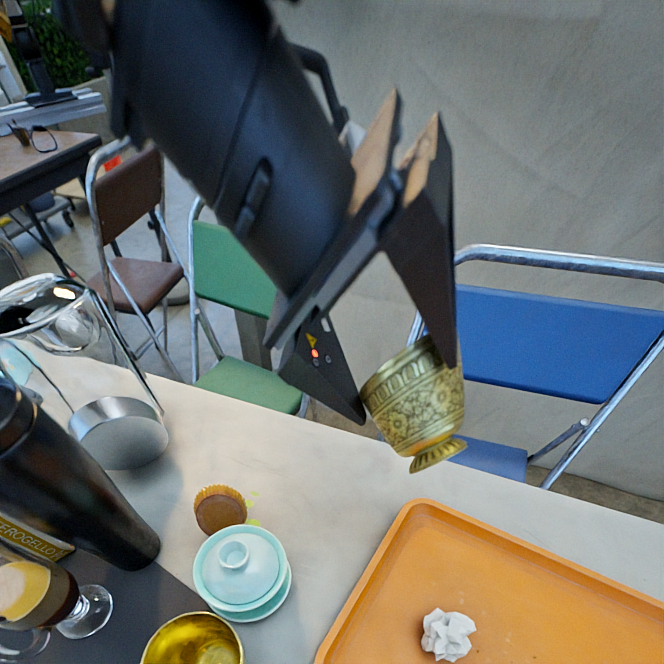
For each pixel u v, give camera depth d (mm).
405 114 654
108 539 263
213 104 109
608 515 342
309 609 310
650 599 278
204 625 248
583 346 505
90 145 1069
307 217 136
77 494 212
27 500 191
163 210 1077
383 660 282
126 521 271
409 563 323
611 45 513
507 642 284
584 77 544
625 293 745
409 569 320
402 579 315
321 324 216
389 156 119
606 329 484
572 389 542
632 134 576
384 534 343
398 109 128
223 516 304
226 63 103
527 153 634
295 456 398
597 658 275
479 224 747
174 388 467
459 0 533
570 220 688
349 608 286
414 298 156
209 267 703
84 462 214
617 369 508
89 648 299
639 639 281
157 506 372
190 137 117
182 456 406
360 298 991
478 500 358
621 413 961
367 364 1174
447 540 332
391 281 919
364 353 1141
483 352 552
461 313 530
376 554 309
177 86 106
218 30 99
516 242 746
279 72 109
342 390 228
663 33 492
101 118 3010
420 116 650
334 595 315
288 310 168
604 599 293
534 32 529
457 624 259
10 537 283
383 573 316
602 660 274
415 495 364
